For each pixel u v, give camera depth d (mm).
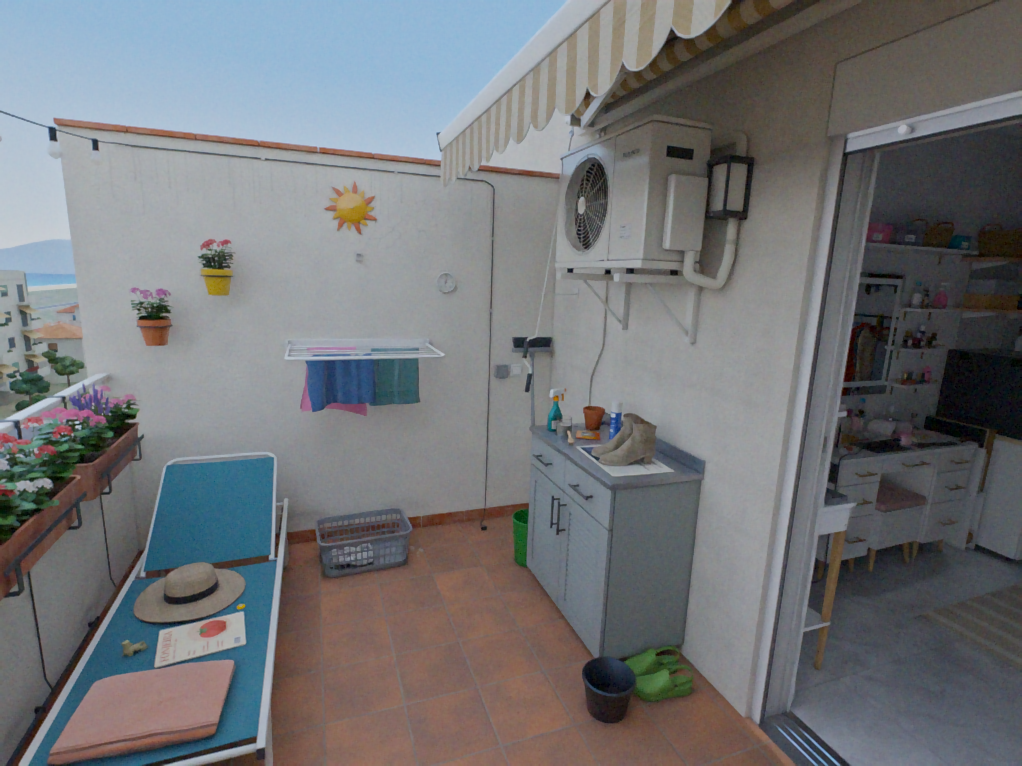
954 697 2266
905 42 1464
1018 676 2404
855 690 2286
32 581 1911
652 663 2319
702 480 2298
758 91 1938
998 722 2143
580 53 1374
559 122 3460
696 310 2274
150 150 2702
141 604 2175
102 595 2513
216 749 1899
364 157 3043
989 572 3291
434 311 3363
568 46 1430
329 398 2801
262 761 1859
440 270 3325
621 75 1974
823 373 1858
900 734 2068
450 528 3609
